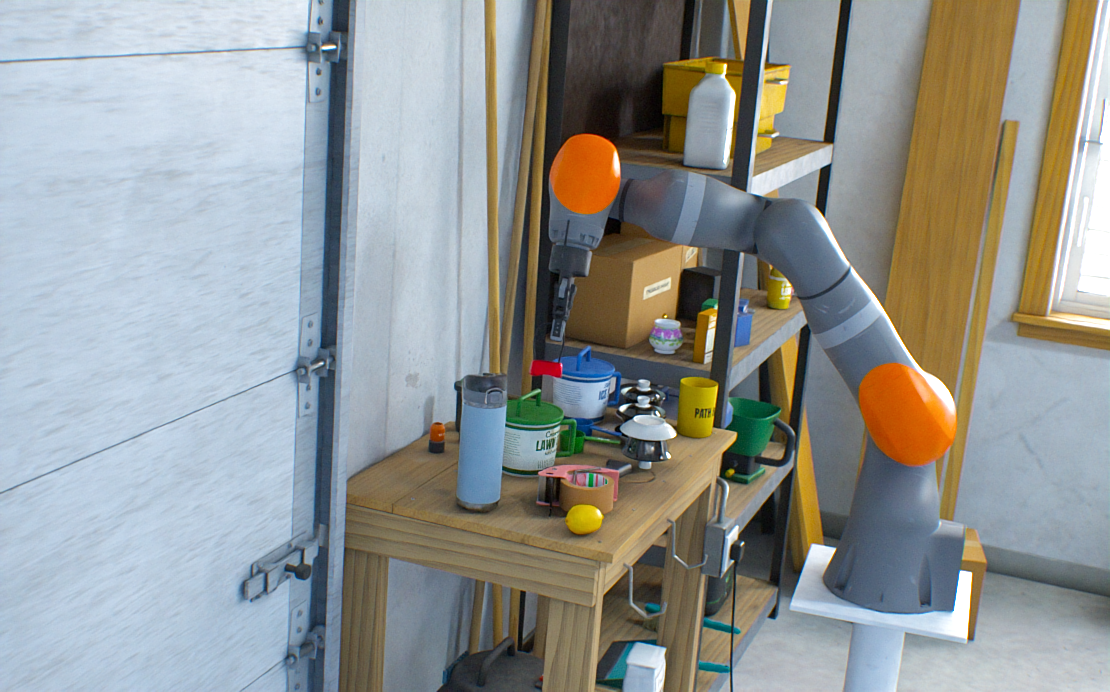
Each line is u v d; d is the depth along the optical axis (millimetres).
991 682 4051
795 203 2679
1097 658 4250
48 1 1766
